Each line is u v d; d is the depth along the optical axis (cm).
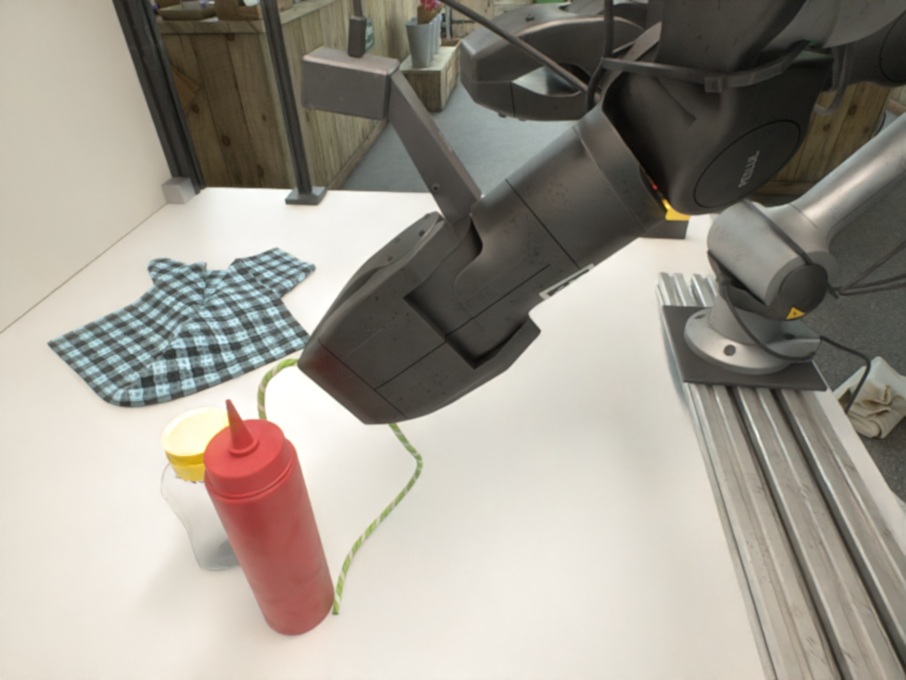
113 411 59.4
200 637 40.4
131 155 93.1
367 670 38.4
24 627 41.3
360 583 43.4
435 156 29.4
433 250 27.9
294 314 73.0
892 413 162.5
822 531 42.5
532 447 53.9
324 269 82.1
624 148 24.9
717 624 40.2
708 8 20.1
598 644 39.3
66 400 61.0
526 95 38.0
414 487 50.5
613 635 39.8
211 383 62.1
